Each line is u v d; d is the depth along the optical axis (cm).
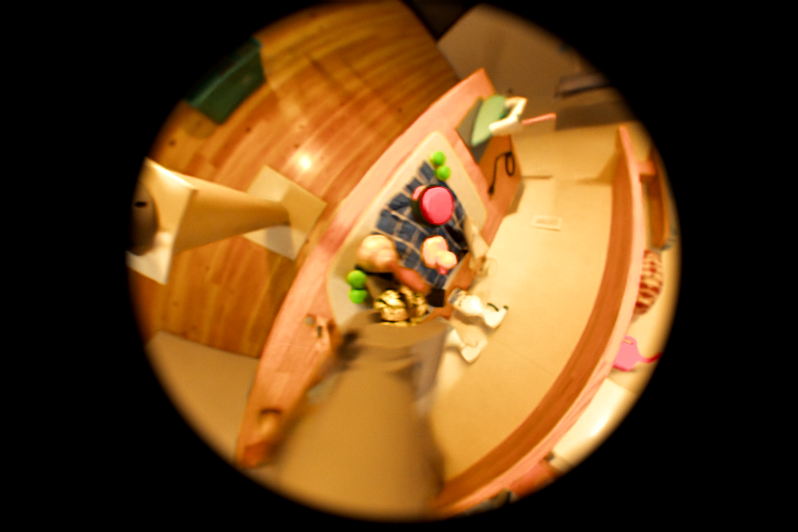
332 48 49.6
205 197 14.3
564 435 9.4
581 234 34.8
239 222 26.4
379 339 10.0
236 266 68.3
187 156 34.4
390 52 67.8
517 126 36.8
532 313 37.9
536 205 52.4
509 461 12.3
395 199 26.9
